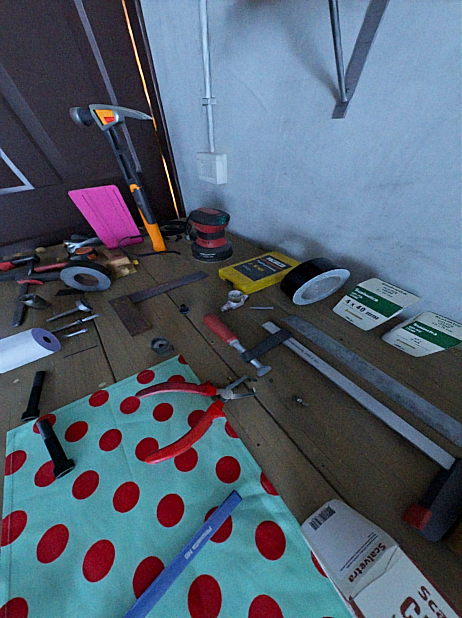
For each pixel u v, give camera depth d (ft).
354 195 1.104
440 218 0.884
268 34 0.999
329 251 1.434
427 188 0.865
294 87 1.040
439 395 0.870
